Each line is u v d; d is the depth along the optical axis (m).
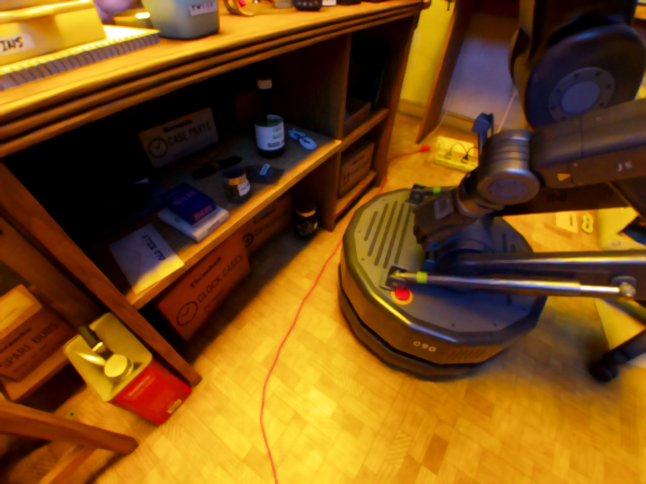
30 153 0.658
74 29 0.278
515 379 0.718
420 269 0.641
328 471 0.588
